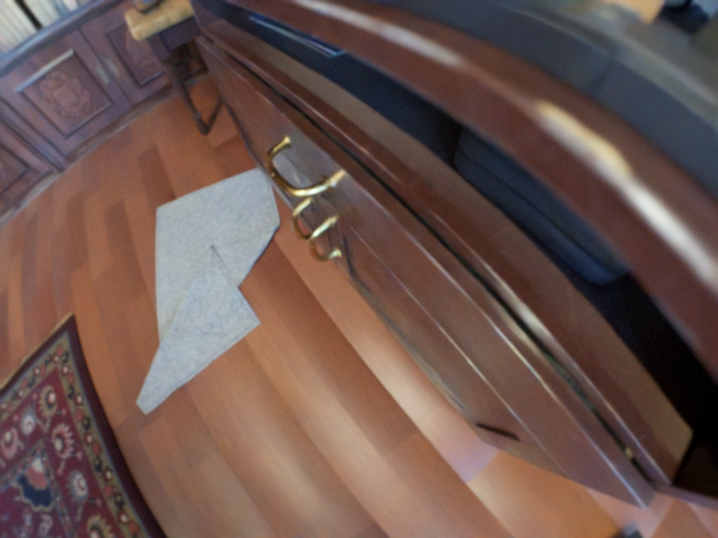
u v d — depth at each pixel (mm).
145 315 681
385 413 575
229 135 962
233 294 684
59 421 538
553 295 174
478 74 66
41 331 661
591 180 56
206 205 821
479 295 195
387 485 510
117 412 569
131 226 813
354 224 316
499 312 189
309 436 558
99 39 730
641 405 137
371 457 537
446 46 71
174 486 500
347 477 520
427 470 519
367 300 542
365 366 620
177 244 767
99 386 595
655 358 149
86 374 600
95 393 580
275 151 324
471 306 197
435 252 210
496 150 175
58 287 728
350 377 611
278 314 676
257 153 654
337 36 99
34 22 596
